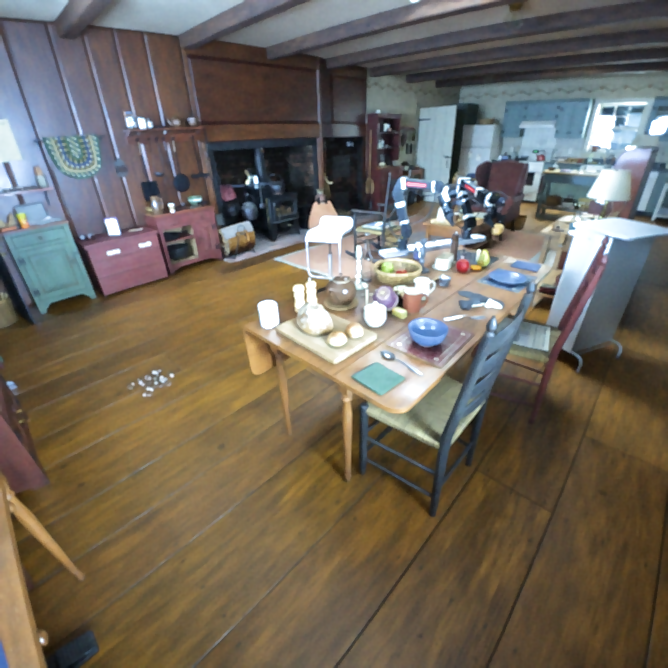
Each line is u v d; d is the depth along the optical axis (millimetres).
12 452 1493
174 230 4473
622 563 1262
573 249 2164
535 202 8012
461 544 1369
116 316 3299
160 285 3978
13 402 1847
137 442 1893
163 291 3812
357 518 1485
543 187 6303
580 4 3004
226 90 4332
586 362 2421
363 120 6482
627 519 1414
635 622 1093
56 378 2437
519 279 1816
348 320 1504
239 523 1477
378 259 4337
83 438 1923
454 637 1099
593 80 6742
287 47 4252
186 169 4330
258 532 1440
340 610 1183
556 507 1486
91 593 1231
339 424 1981
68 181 3485
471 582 1244
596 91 6782
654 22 3363
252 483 1653
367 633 1121
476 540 1380
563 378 2273
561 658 1028
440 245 2371
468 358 2514
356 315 1543
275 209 5243
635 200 3182
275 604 1204
